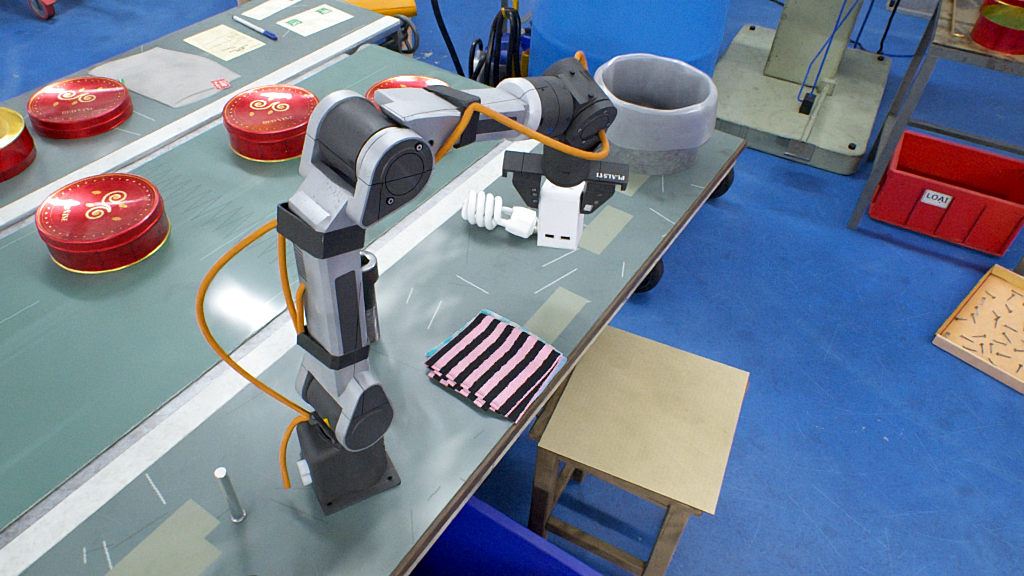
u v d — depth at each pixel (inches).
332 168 23.91
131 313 39.37
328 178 22.81
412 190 22.81
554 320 39.96
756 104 111.28
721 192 96.57
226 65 59.43
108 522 30.44
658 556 50.17
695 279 87.16
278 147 49.51
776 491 66.66
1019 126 116.67
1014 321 83.95
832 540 63.36
